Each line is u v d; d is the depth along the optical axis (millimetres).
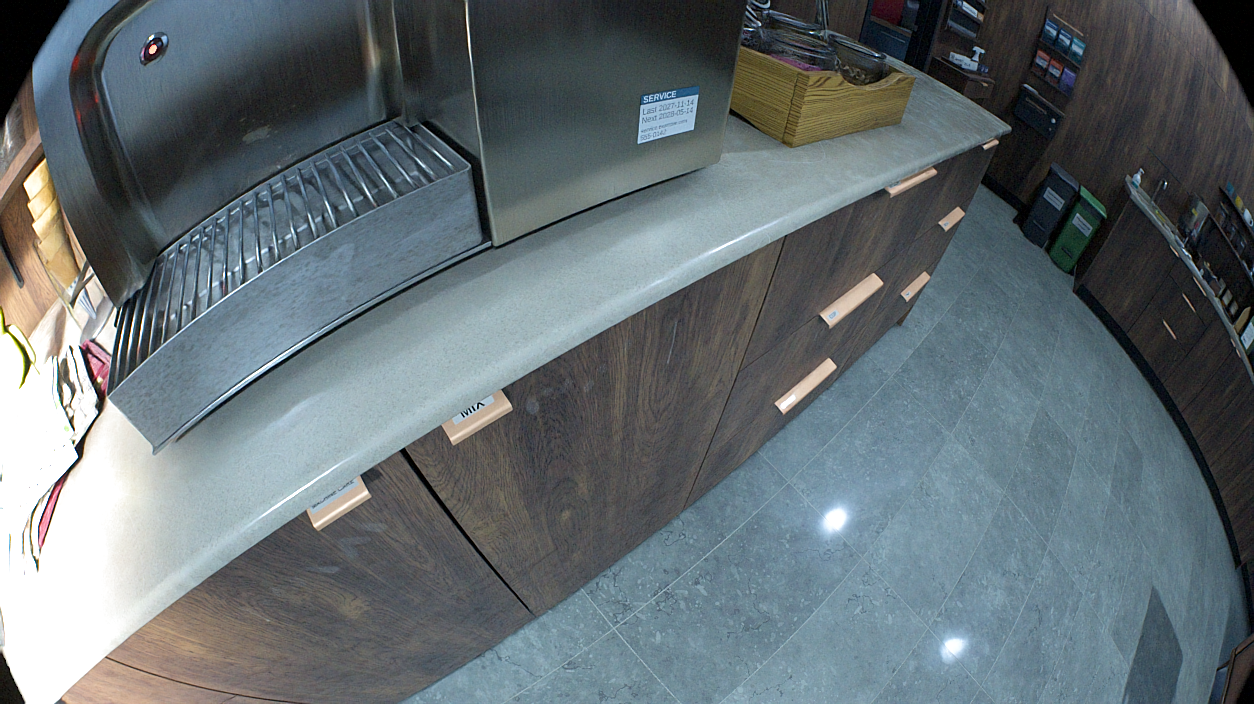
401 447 260
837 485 1252
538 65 226
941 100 829
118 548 165
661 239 355
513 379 292
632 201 385
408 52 245
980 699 849
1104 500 1206
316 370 268
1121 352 1794
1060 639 908
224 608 245
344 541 312
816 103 444
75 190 100
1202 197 868
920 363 1543
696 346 494
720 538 1155
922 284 1217
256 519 208
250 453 228
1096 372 1644
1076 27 1203
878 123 569
